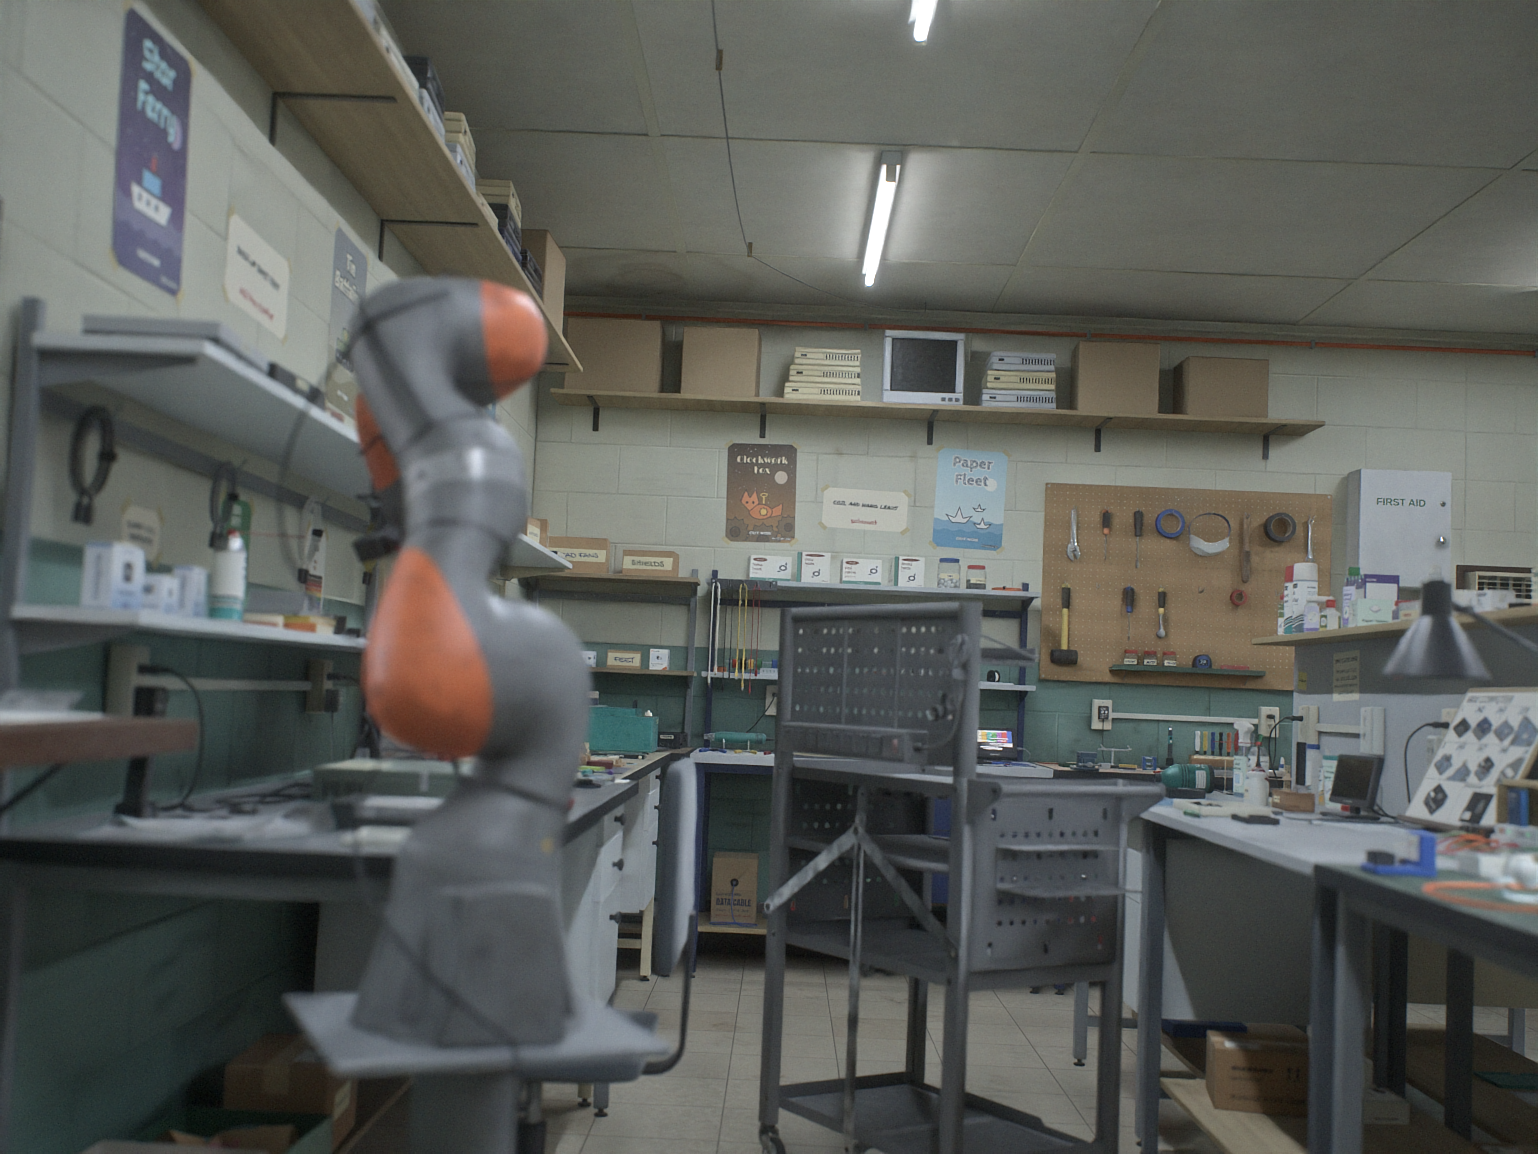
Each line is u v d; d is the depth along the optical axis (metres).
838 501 6.518
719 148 4.710
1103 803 3.236
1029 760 6.444
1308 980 3.874
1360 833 3.231
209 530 2.916
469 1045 1.571
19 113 2.149
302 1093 2.870
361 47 2.910
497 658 1.645
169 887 2.102
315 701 3.529
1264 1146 3.191
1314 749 4.293
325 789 2.661
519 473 1.786
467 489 1.732
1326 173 4.696
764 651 6.482
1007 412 6.277
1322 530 6.464
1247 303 6.223
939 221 5.333
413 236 4.142
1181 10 3.646
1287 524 6.449
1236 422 6.276
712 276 6.169
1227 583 6.453
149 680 2.628
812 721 3.503
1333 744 4.394
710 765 5.844
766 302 6.542
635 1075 2.610
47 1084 2.357
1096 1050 4.868
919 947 3.507
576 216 5.456
